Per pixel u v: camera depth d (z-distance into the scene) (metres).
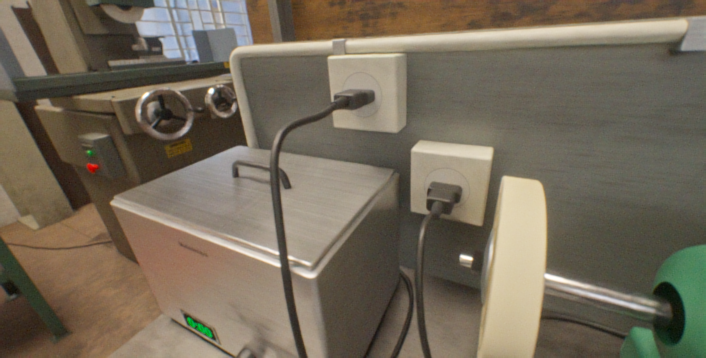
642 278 0.291
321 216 0.243
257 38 0.442
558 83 0.259
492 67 0.277
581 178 0.280
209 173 0.340
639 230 0.275
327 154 0.413
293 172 0.331
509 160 0.304
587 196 0.284
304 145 0.426
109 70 1.261
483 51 0.276
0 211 2.133
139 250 0.312
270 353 0.263
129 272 1.632
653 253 0.278
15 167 1.941
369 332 0.305
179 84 1.338
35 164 2.023
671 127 0.237
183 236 0.249
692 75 0.220
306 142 0.422
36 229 2.070
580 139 0.268
